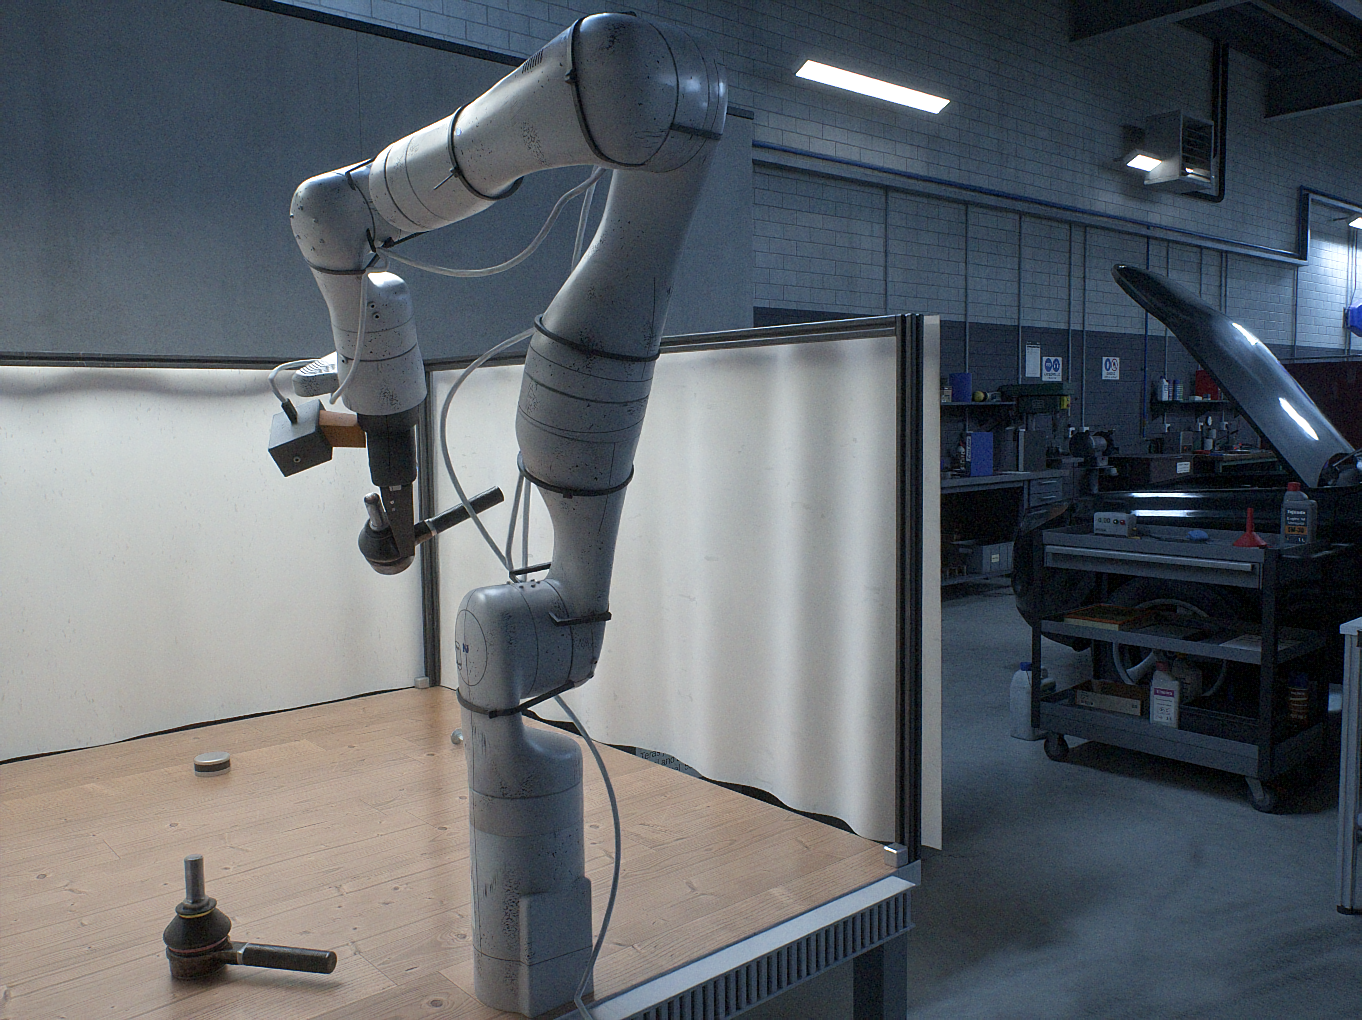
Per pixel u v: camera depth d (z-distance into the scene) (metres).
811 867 1.141
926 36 8.227
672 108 0.681
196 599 1.705
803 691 1.287
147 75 2.392
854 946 1.051
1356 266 14.118
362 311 0.914
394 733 1.644
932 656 1.168
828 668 1.269
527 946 0.859
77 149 2.313
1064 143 9.527
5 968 0.954
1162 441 10.982
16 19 2.229
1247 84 11.783
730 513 1.367
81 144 2.317
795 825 1.257
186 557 1.691
